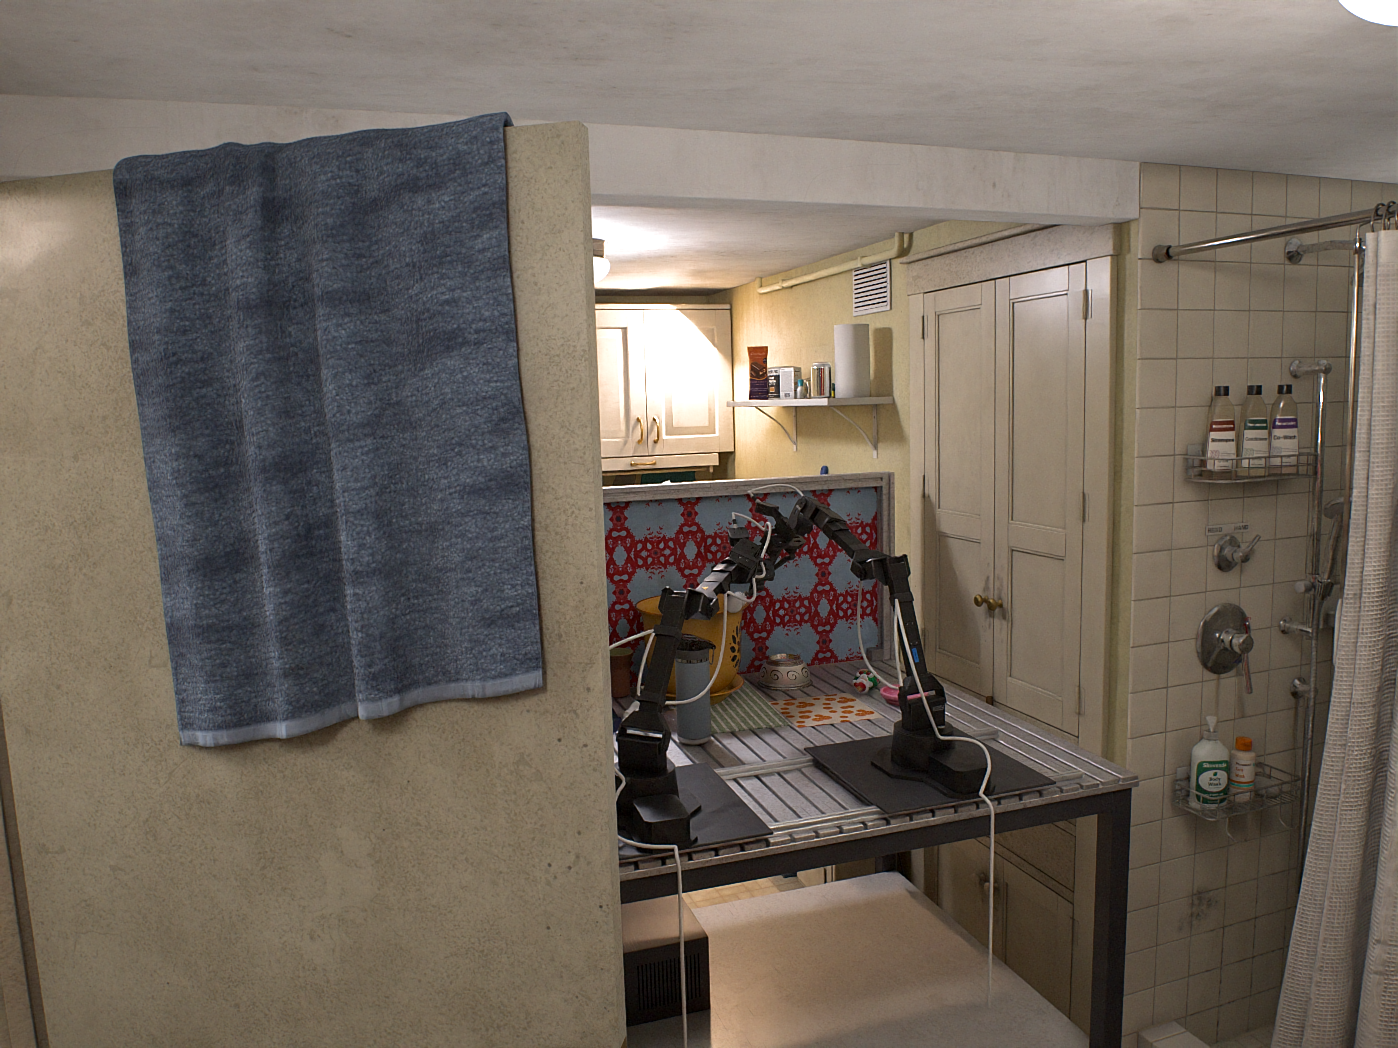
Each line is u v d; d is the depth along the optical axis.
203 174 1.230
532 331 1.175
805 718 2.507
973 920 2.918
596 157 1.741
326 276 1.181
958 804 1.951
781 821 1.852
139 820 1.382
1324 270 2.339
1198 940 2.435
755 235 2.984
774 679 2.758
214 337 1.255
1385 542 1.687
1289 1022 1.830
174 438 1.249
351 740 1.295
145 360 1.265
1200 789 2.275
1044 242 2.408
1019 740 2.309
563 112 1.662
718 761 2.233
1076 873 2.460
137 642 1.344
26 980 1.478
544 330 1.172
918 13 1.268
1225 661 2.344
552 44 1.343
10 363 1.330
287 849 1.337
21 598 1.376
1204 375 2.246
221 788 1.347
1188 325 2.216
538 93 1.555
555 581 1.209
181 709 1.329
